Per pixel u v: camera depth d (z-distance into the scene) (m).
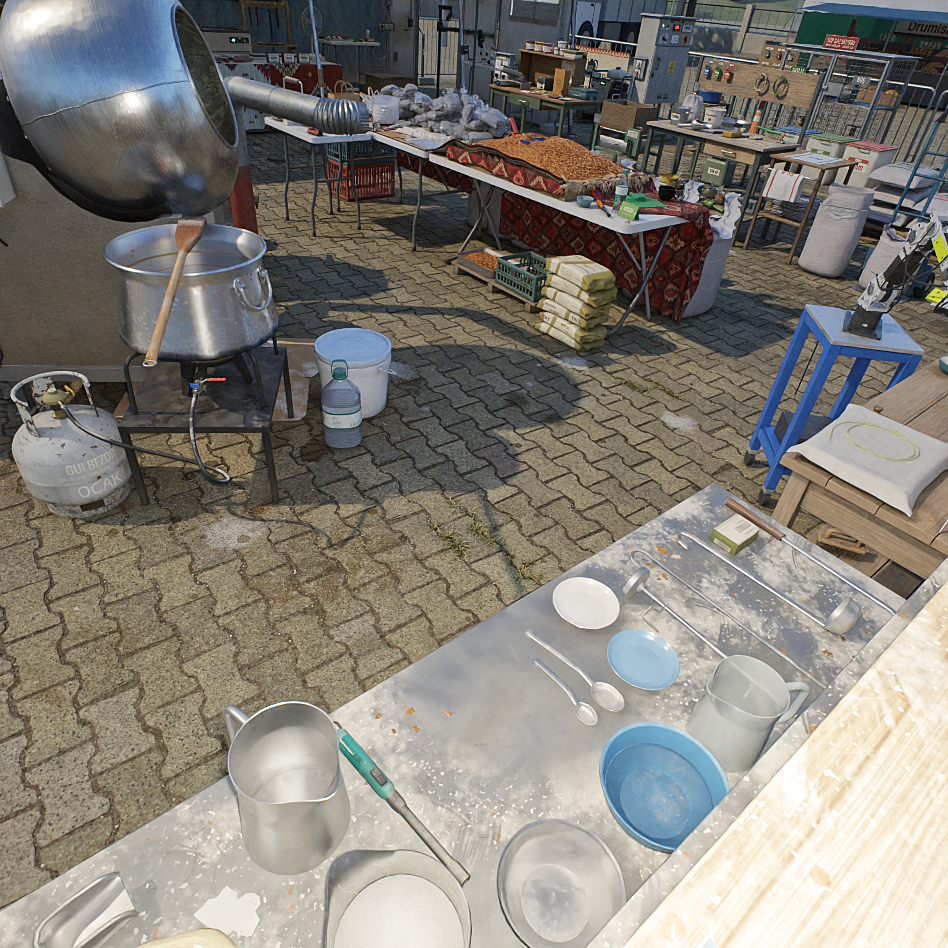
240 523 2.420
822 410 3.450
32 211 2.375
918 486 1.584
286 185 5.198
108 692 1.830
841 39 7.551
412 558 2.342
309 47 11.296
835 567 1.293
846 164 5.118
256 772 0.823
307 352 3.524
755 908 0.251
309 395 3.190
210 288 2.112
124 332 2.219
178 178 2.373
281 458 2.758
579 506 2.650
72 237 2.446
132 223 2.442
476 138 4.684
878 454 1.663
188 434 2.847
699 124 5.592
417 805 0.859
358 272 4.542
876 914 0.253
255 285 2.248
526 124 10.060
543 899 0.779
